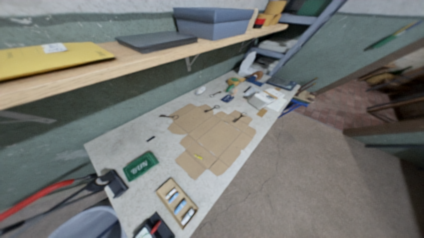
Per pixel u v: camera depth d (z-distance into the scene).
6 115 0.225
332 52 0.774
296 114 1.454
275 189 0.857
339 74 0.845
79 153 0.450
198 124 0.486
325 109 1.540
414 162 1.008
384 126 0.979
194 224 0.269
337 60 0.791
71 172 0.506
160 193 0.310
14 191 0.376
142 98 0.458
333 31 0.697
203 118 0.512
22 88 0.115
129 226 0.264
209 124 0.488
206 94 0.651
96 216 0.469
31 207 0.750
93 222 0.460
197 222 0.271
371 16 0.577
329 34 0.717
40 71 0.129
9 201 0.393
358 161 1.029
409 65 1.801
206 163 0.369
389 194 0.851
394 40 0.591
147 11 0.256
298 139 1.183
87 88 0.291
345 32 0.671
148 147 0.407
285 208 0.778
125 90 0.374
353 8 0.591
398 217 0.759
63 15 0.185
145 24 0.272
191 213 0.272
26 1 0.156
